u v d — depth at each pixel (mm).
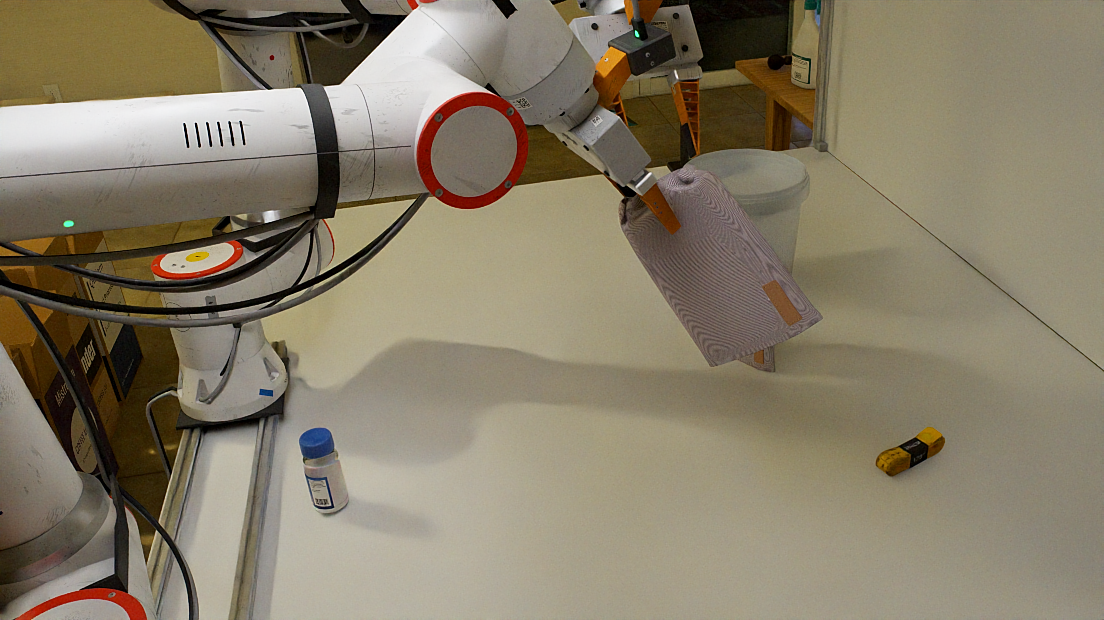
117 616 718
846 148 1991
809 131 4523
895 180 1806
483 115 629
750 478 1166
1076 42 1269
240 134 574
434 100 624
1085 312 1329
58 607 730
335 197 617
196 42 4667
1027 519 1073
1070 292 1354
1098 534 1046
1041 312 1426
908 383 1315
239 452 1284
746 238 867
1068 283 1356
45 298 574
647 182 811
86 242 2739
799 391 1316
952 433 1214
